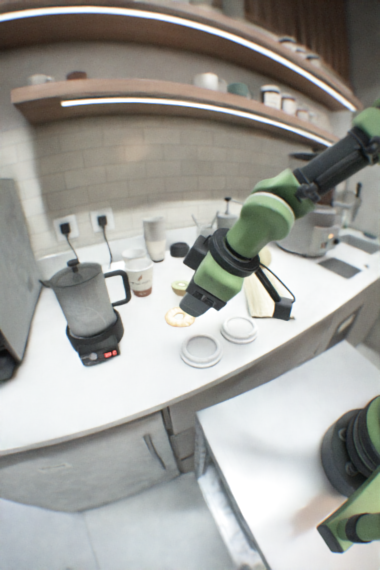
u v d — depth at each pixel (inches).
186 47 18.49
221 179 33.20
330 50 26.26
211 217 36.10
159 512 25.65
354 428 9.12
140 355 15.49
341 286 23.41
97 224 27.77
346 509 4.53
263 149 33.52
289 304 9.44
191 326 18.33
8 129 16.06
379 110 3.20
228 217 31.08
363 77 29.42
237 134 29.99
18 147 17.79
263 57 19.61
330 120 36.62
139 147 25.11
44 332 17.59
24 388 12.05
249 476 10.41
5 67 11.42
